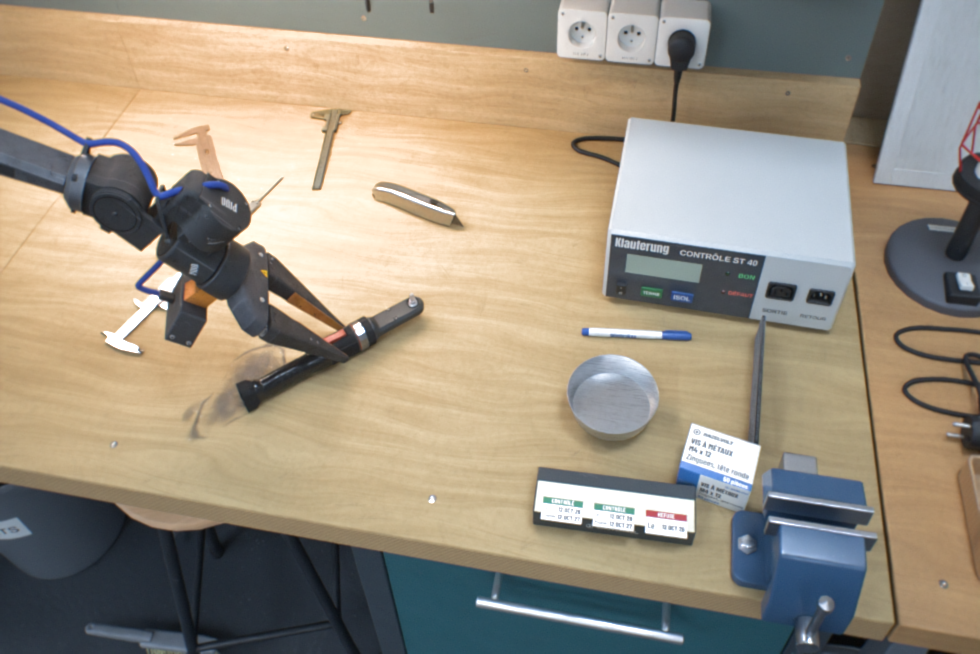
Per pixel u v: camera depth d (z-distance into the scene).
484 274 1.167
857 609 0.849
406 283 1.161
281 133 1.387
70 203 0.845
